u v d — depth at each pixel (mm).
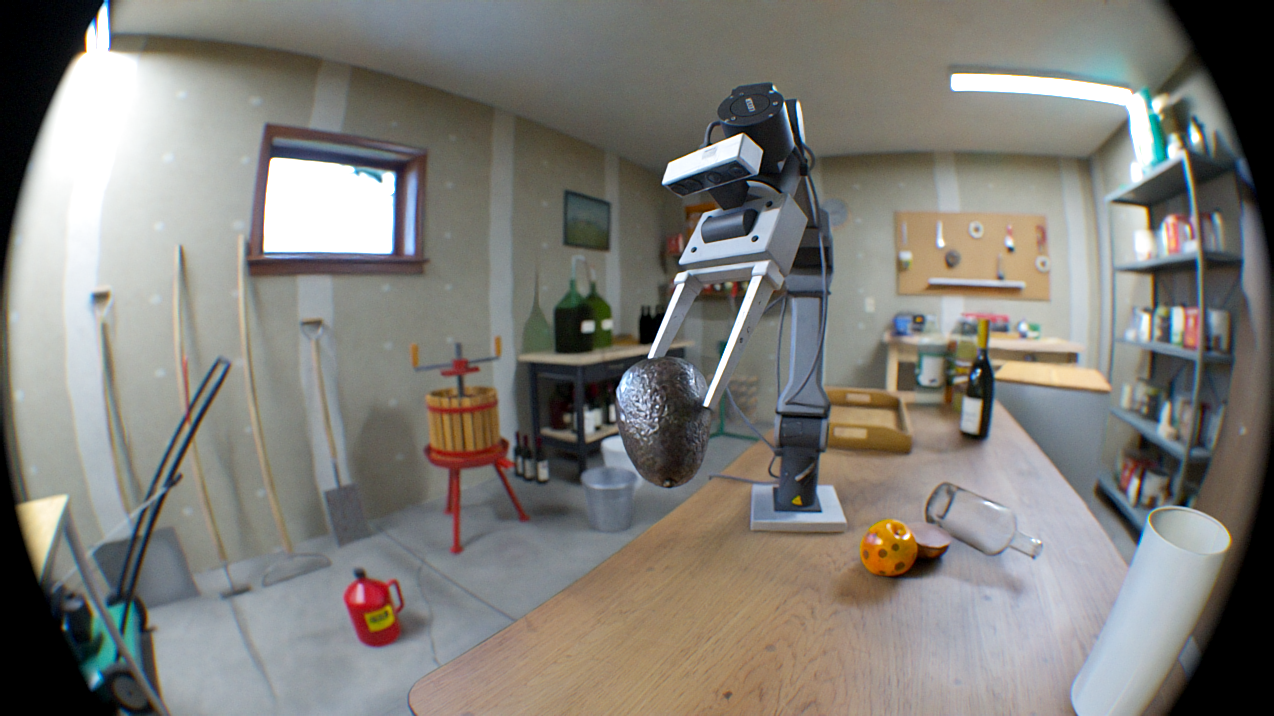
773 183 356
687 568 542
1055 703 185
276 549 1546
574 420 2927
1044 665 236
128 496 921
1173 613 107
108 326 873
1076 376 1478
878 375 3491
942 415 1212
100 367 809
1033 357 2312
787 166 365
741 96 336
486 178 2582
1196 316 805
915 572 464
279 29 1181
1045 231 2503
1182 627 95
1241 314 520
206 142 1154
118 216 851
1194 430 762
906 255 3179
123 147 790
